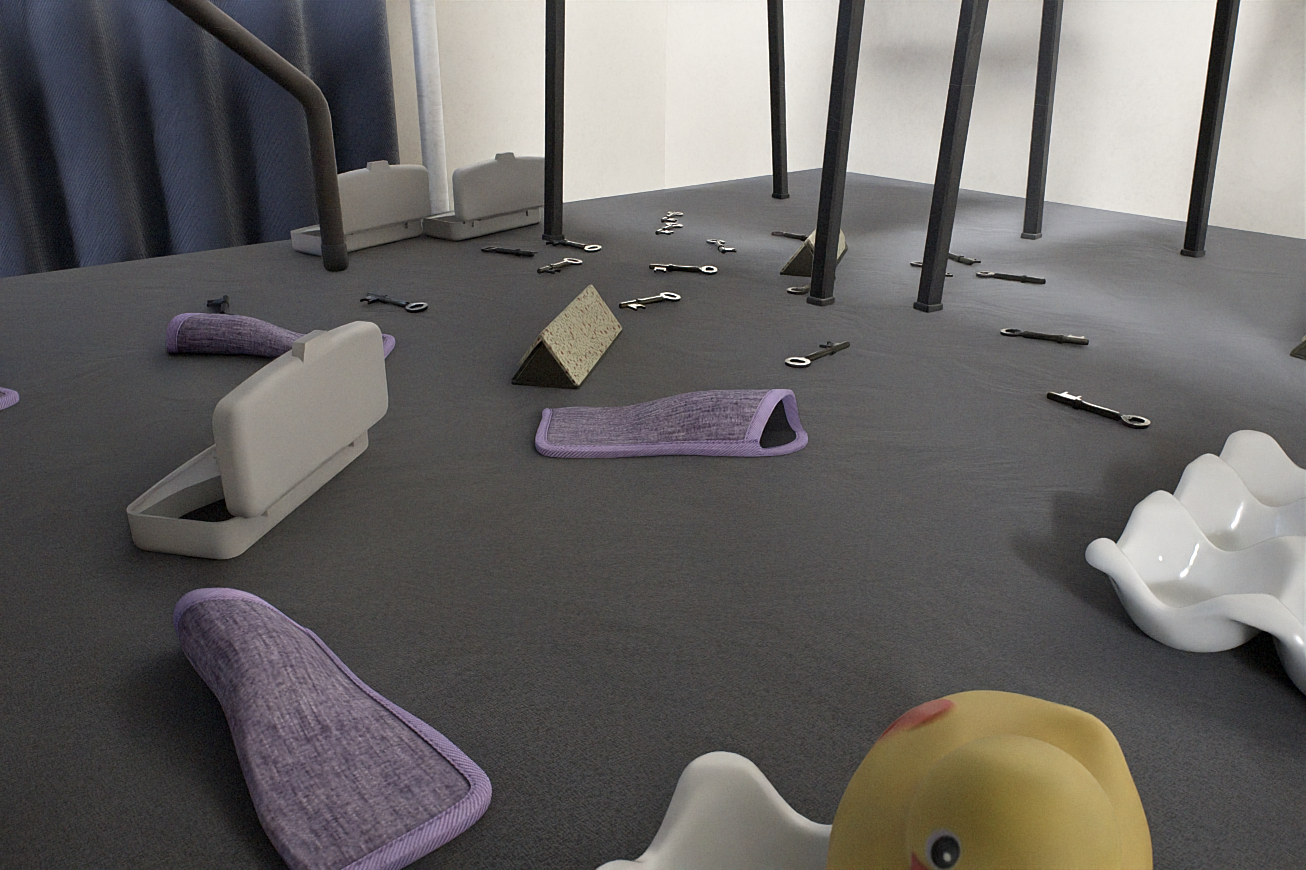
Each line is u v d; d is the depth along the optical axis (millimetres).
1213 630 448
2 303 1007
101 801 382
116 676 453
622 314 996
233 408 510
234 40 1001
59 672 455
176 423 725
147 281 1093
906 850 257
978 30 922
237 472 519
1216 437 722
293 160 1508
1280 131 1394
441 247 1263
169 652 470
